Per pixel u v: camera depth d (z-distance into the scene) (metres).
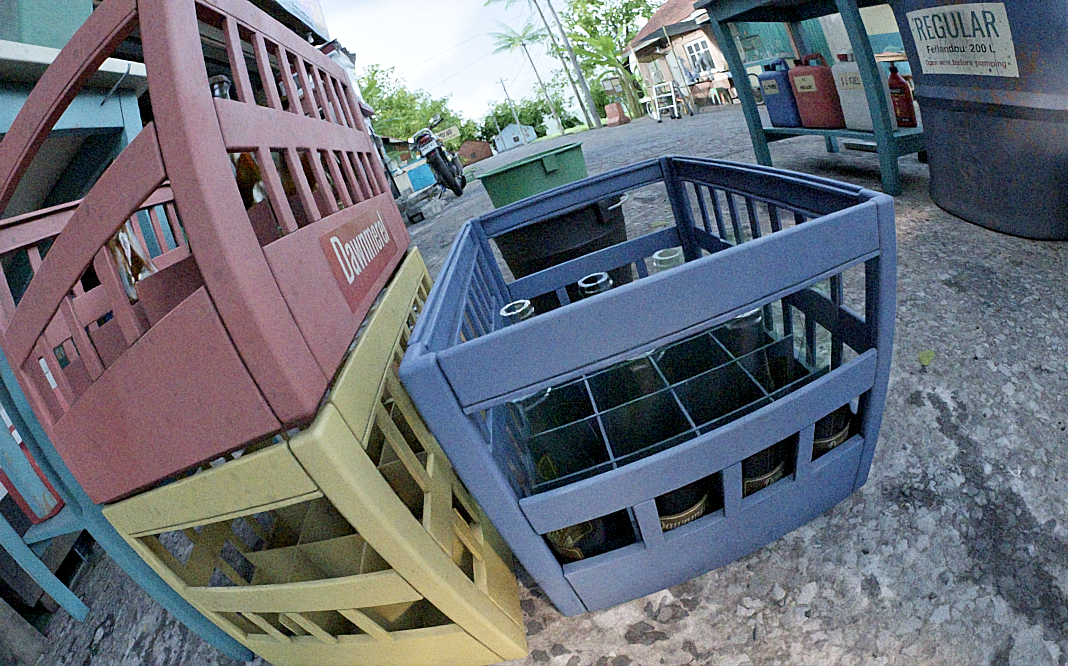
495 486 0.225
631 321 0.193
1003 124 0.341
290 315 0.172
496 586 0.294
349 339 0.235
